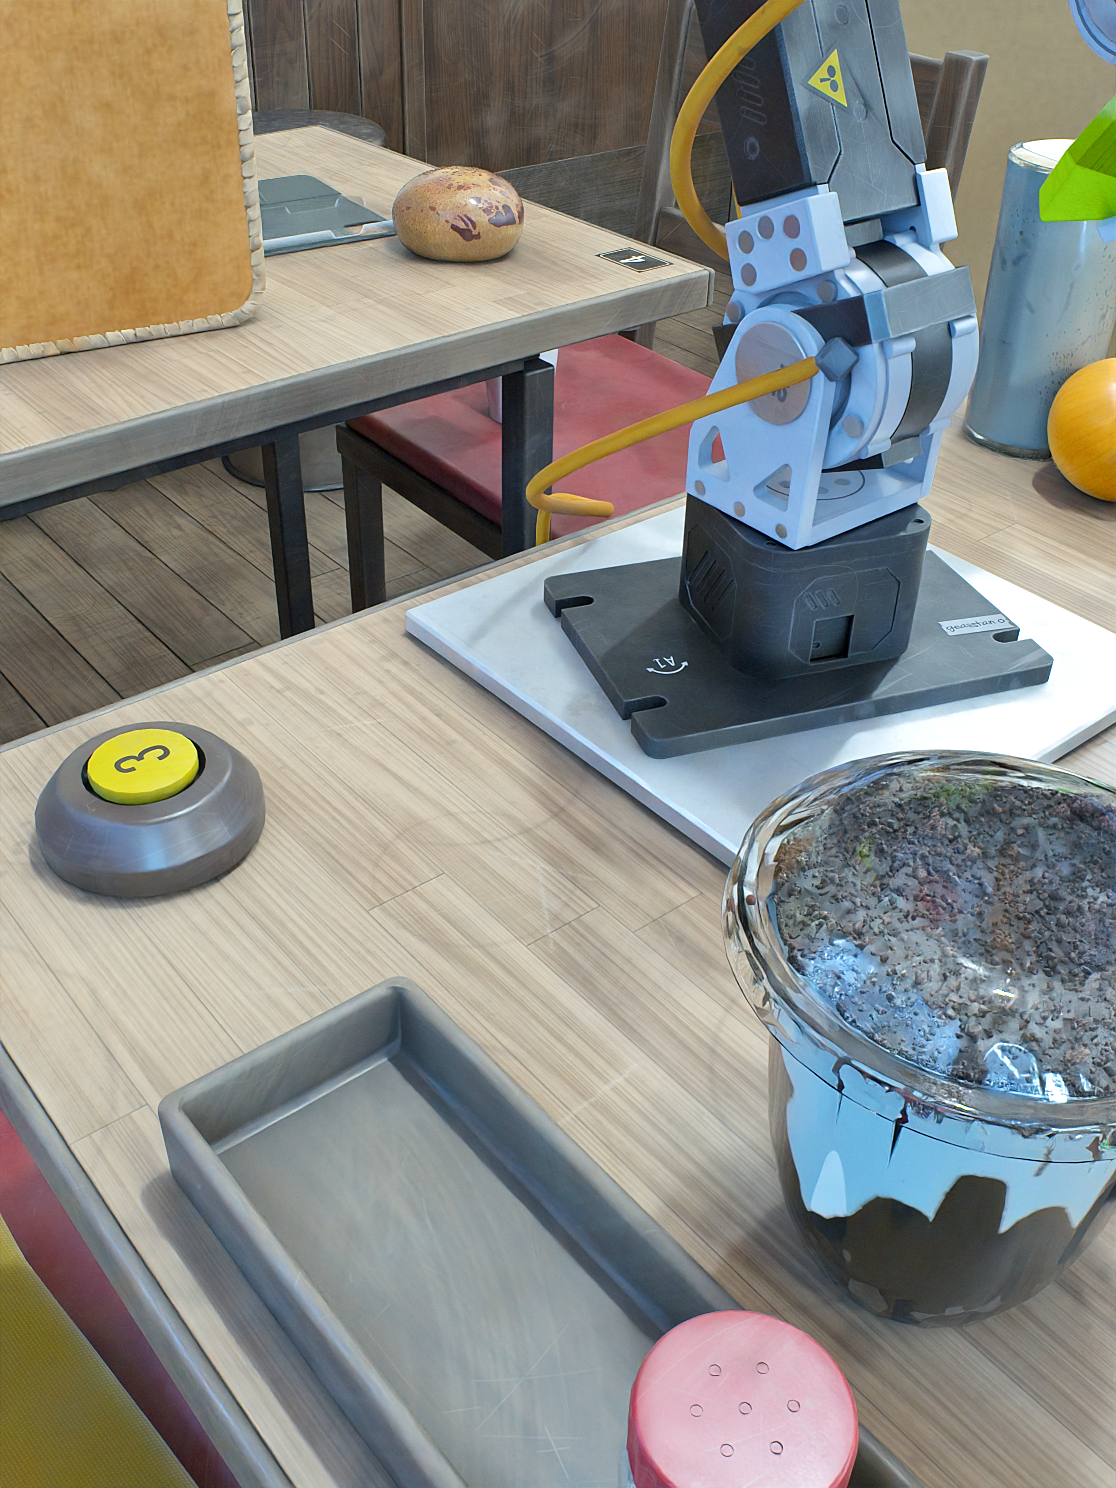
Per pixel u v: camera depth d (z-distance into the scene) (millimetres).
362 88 2521
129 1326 650
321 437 2245
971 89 1241
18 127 807
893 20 493
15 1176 715
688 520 591
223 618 1973
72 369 870
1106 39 370
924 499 747
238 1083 393
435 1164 396
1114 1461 335
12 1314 599
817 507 547
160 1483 542
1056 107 1592
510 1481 324
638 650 585
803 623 559
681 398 1495
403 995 417
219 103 851
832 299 489
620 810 533
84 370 869
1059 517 734
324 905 488
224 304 919
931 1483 331
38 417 811
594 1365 348
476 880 500
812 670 573
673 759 541
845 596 558
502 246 1036
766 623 555
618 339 1630
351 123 2130
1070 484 766
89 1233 394
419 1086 418
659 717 547
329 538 2165
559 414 1455
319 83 2465
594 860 510
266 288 993
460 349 931
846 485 563
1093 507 744
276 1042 399
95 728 568
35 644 1912
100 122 826
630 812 532
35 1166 721
